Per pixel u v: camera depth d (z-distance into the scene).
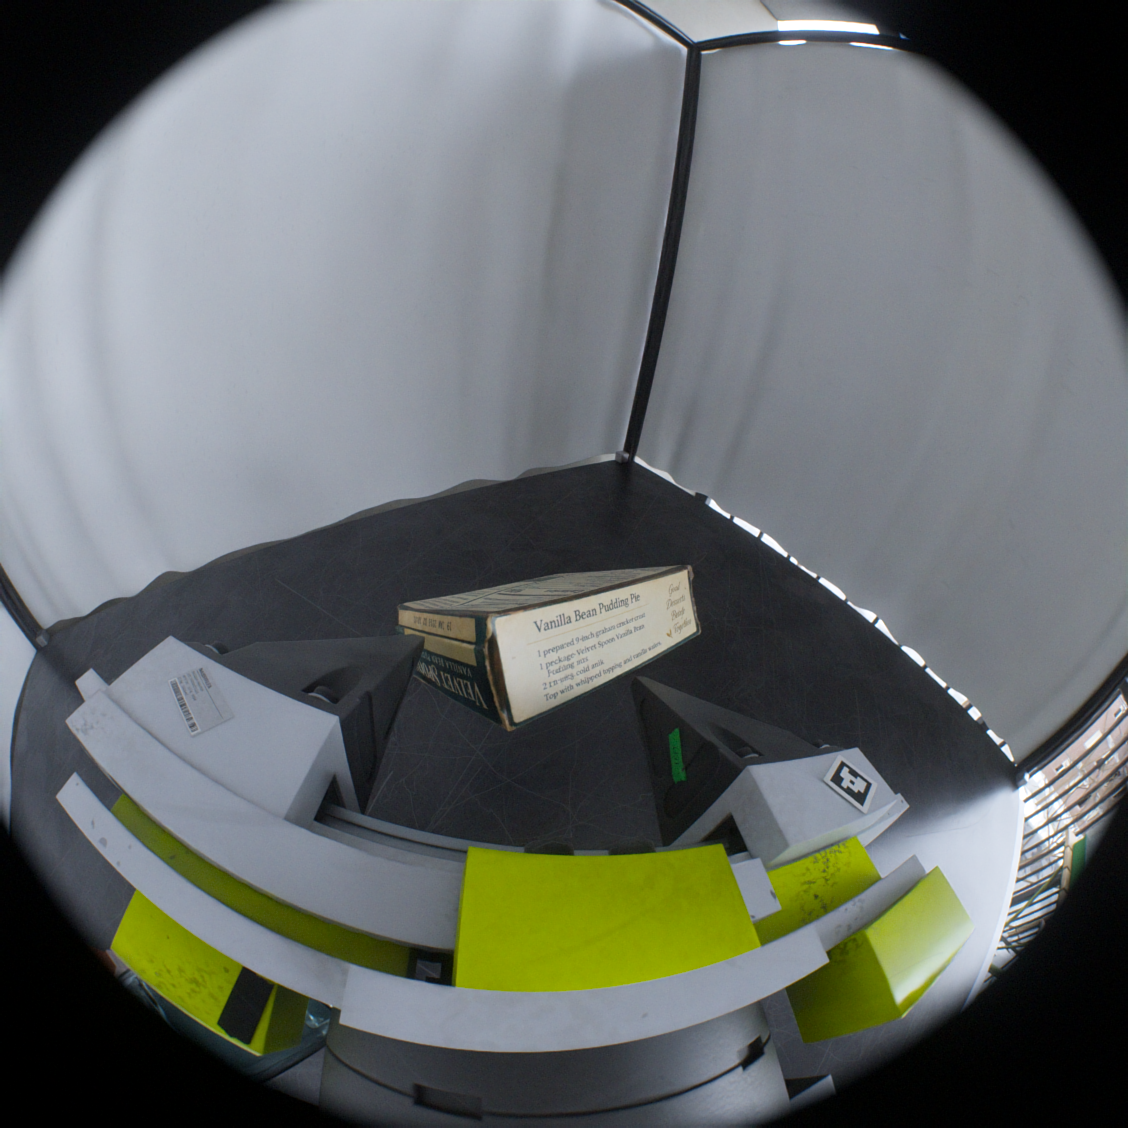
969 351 0.162
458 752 0.213
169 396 0.190
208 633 0.232
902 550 0.314
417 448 0.424
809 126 0.141
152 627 0.208
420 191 0.226
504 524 0.439
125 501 0.197
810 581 0.419
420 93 0.129
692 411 0.537
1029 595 0.149
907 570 0.320
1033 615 0.145
